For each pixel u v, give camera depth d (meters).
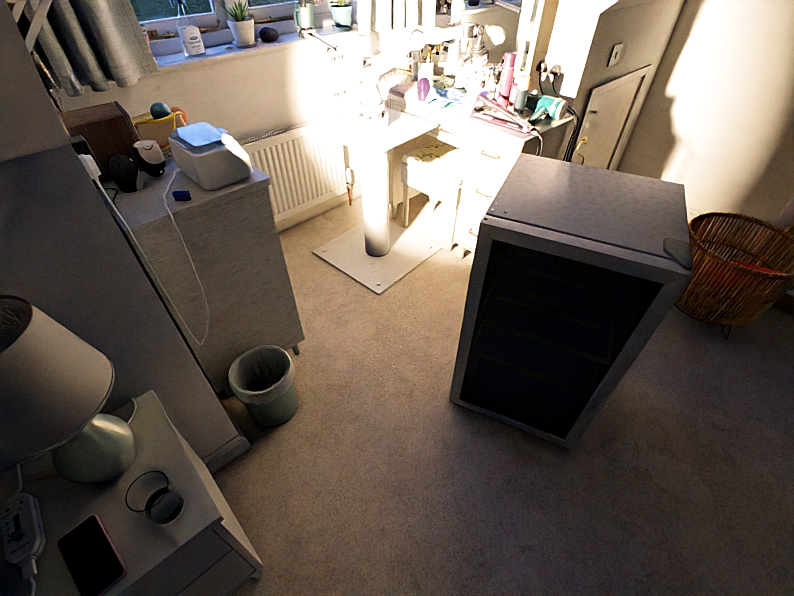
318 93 2.168
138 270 0.865
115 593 0.694
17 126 0.562
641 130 2.471
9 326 0.686
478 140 1.751
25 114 0.546
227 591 1.020
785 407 1.582
